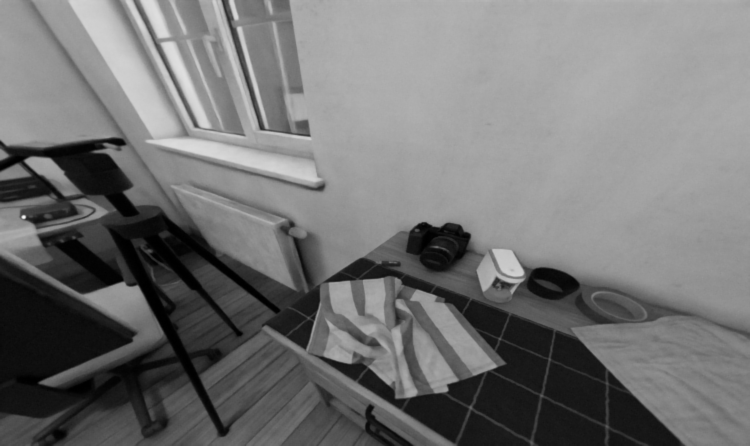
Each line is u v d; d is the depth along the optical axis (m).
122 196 0.419
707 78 0.310
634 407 0.338
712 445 0.302
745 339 0.423
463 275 0.570
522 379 0.366
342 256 1.040
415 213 0.690
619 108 0.364
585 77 0.363
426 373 0.365
